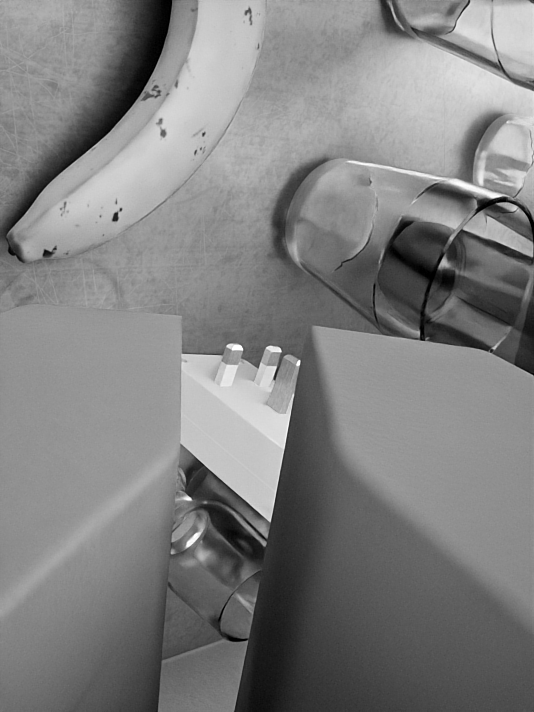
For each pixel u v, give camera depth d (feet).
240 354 1.101
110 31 0.892
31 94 0.865
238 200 1.128
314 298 1.312
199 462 1.299
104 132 0.949
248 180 1.124
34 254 0.899
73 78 0.890
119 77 0.928
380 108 1.228
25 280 0.965
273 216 1.182
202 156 0.909
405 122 1.277
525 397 0.167
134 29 0.911
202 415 1.082
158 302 1.113
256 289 1.222
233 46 0.868
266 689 0.180
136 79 0.944
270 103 1.090
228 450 1.043
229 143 1.076
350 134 1.211
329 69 1.130
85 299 1.034
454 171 1.411
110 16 0.883
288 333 1.307
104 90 0.924
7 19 0.803
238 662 1.513
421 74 1.255
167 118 0.870
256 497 1.003
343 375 0.165
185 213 1.079
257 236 1.179
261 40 0.898
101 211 0.876
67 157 0.932
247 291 1.211
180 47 0.868
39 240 0.885
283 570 0.183
